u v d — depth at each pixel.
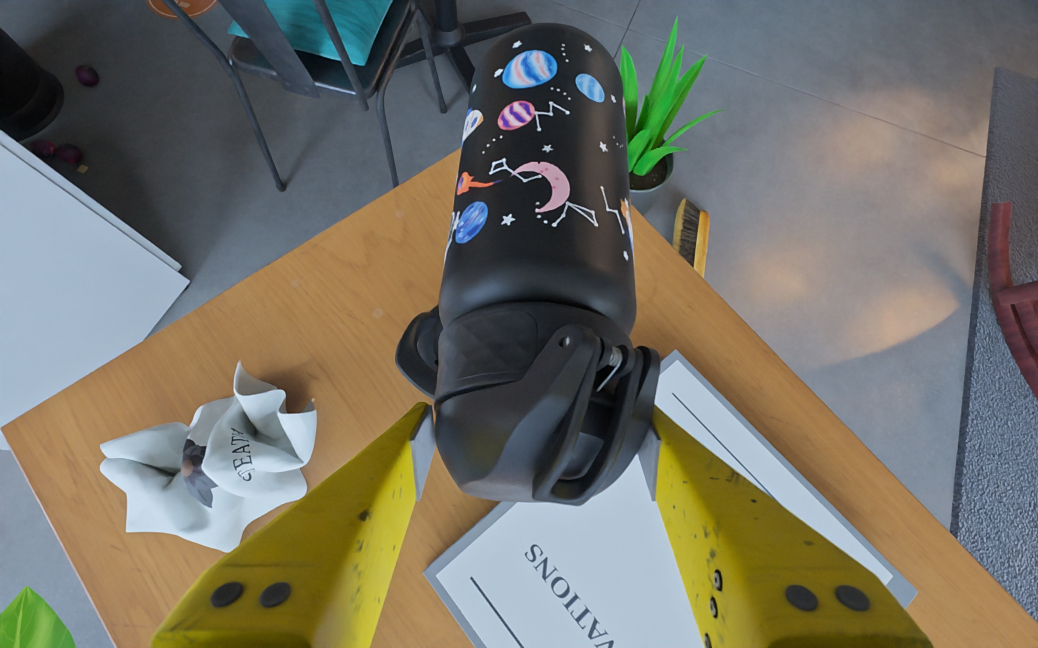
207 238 1.485
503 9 1.860
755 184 1.687
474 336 0.142
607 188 0.167
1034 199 1.736
